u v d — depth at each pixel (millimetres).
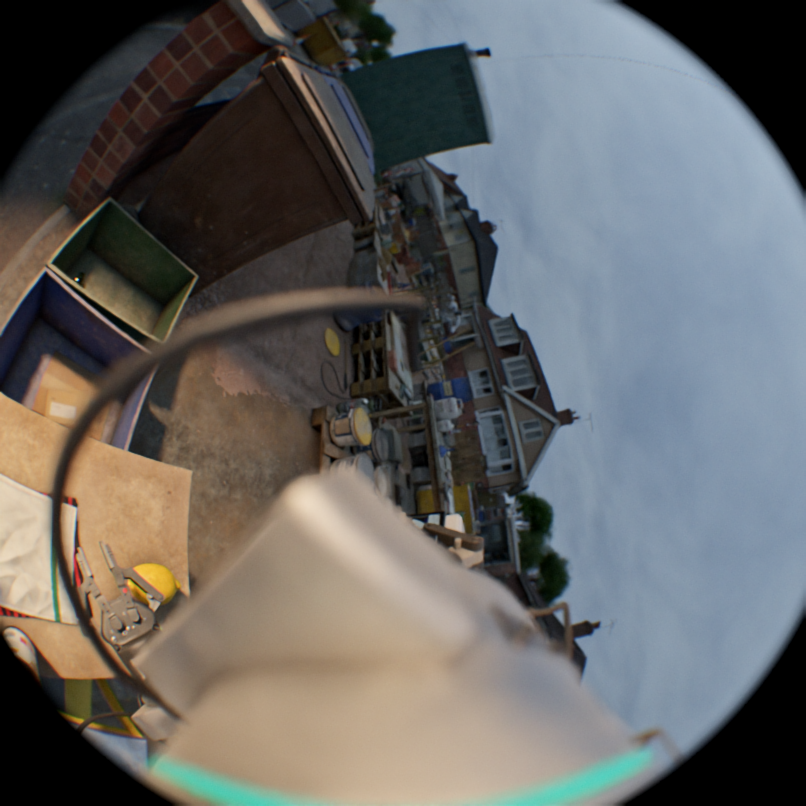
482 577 66
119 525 244
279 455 1504
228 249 807
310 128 451
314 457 1858
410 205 13335
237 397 1266
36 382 283
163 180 457
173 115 283
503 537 17324
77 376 449
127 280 645
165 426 823
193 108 386
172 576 275
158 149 493
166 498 353
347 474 53
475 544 159
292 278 1973
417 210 12627
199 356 1050
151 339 591
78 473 195
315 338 2207
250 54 210
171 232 660
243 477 1191
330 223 773
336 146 529
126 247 524
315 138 483
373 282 3081
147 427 738
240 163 513
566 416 15122
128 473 290
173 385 890
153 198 502
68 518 154
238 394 1277
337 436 1873
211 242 758
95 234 399
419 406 2537
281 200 670
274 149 501
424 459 4300
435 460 2246
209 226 694
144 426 725
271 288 1679
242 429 1261
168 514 347
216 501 991
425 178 10652
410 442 4414
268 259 1674
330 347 2432
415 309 62
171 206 564
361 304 52
